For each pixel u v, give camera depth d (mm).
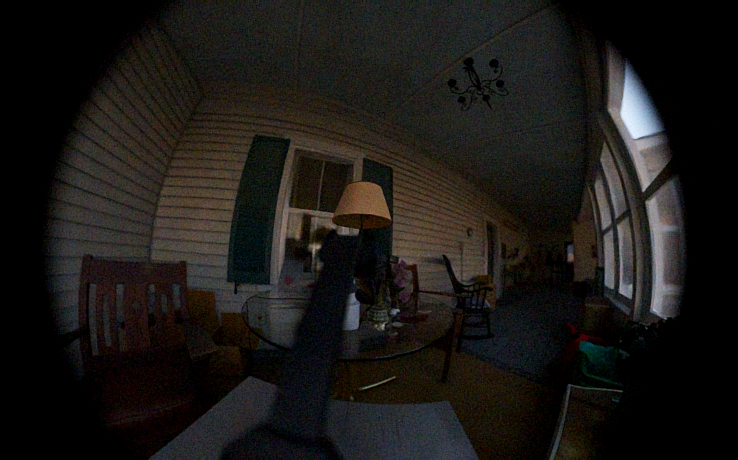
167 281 517
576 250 2596
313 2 336
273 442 54
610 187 506
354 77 1067
